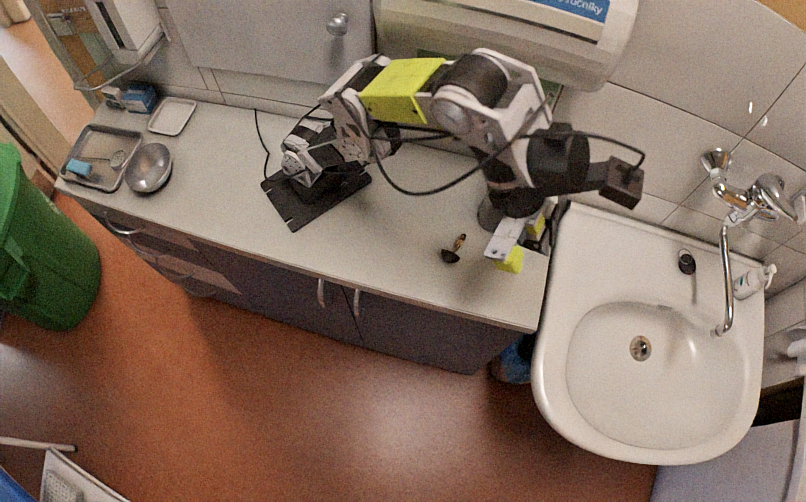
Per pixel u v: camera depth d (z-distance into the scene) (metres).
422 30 0.497
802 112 0.490
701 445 0.739
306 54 0.730
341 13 0.627
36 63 2.245
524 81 0.421
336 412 1.503
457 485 1.409
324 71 0.762
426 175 0.884
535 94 0.424
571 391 0.868
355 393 1.533
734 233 0.843
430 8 0.461
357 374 1.561
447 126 0.426
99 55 0.851
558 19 0.427
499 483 1.412
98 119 0.939
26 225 1.107
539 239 0.530
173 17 0.689
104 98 0.969
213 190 0.861
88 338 1.544
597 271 0.882
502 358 1.215
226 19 0.680
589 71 0.477
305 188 0.791
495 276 0.807
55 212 1.358
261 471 1.400
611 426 0.834
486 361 1.194
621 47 0.432
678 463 0.720
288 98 0.881
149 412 1.450
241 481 1.378
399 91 0.446
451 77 0.402
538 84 0.418
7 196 1.008
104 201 0.846
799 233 0.742
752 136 0.589
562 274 0.877
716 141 0.638
